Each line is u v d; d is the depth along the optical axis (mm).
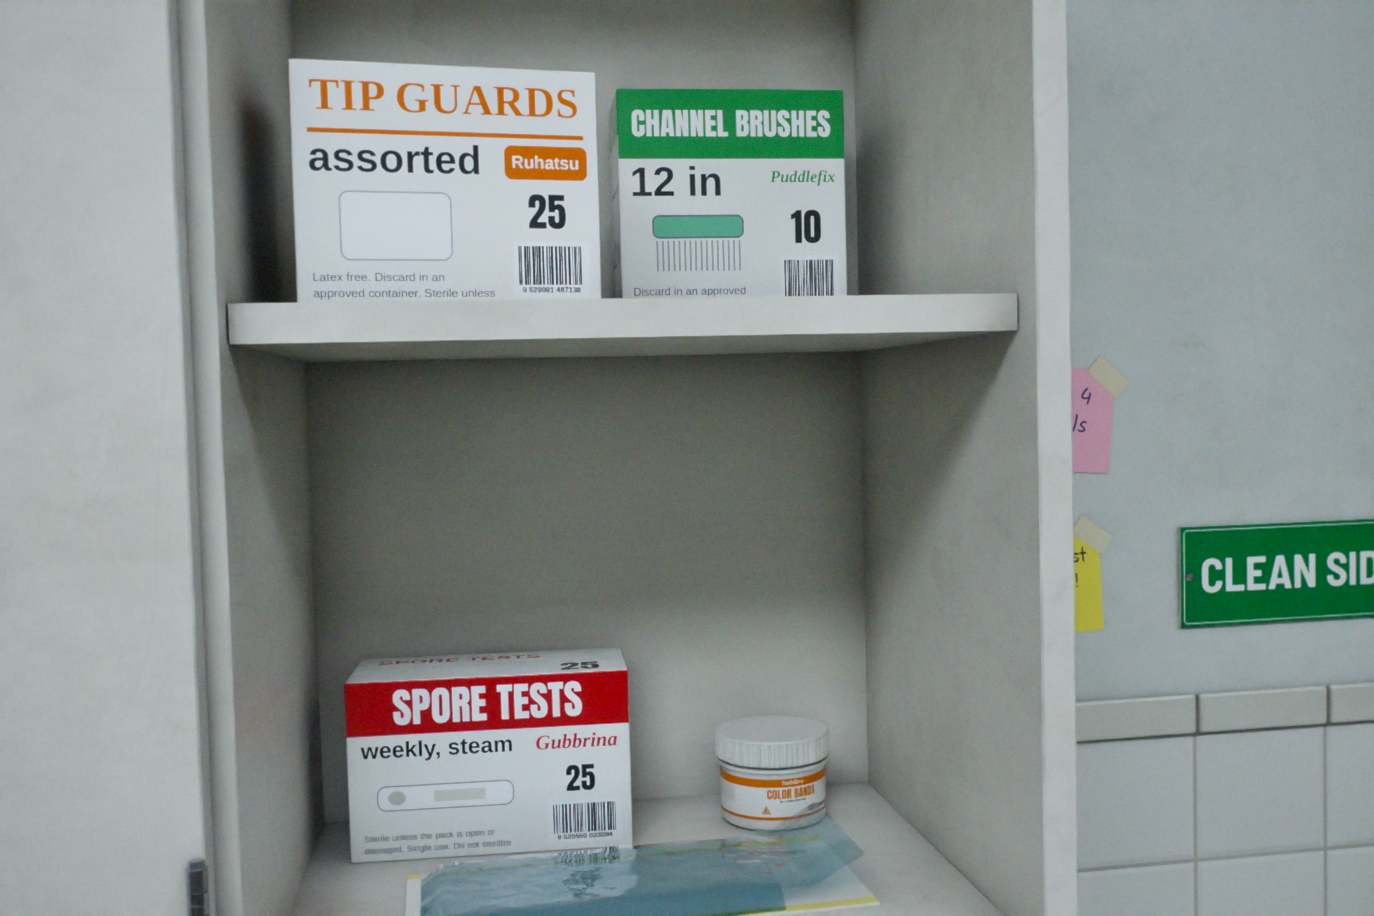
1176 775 999
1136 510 984
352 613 877
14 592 544
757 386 915
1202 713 994
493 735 805
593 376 896
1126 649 988
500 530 890
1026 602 656
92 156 542
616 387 899
